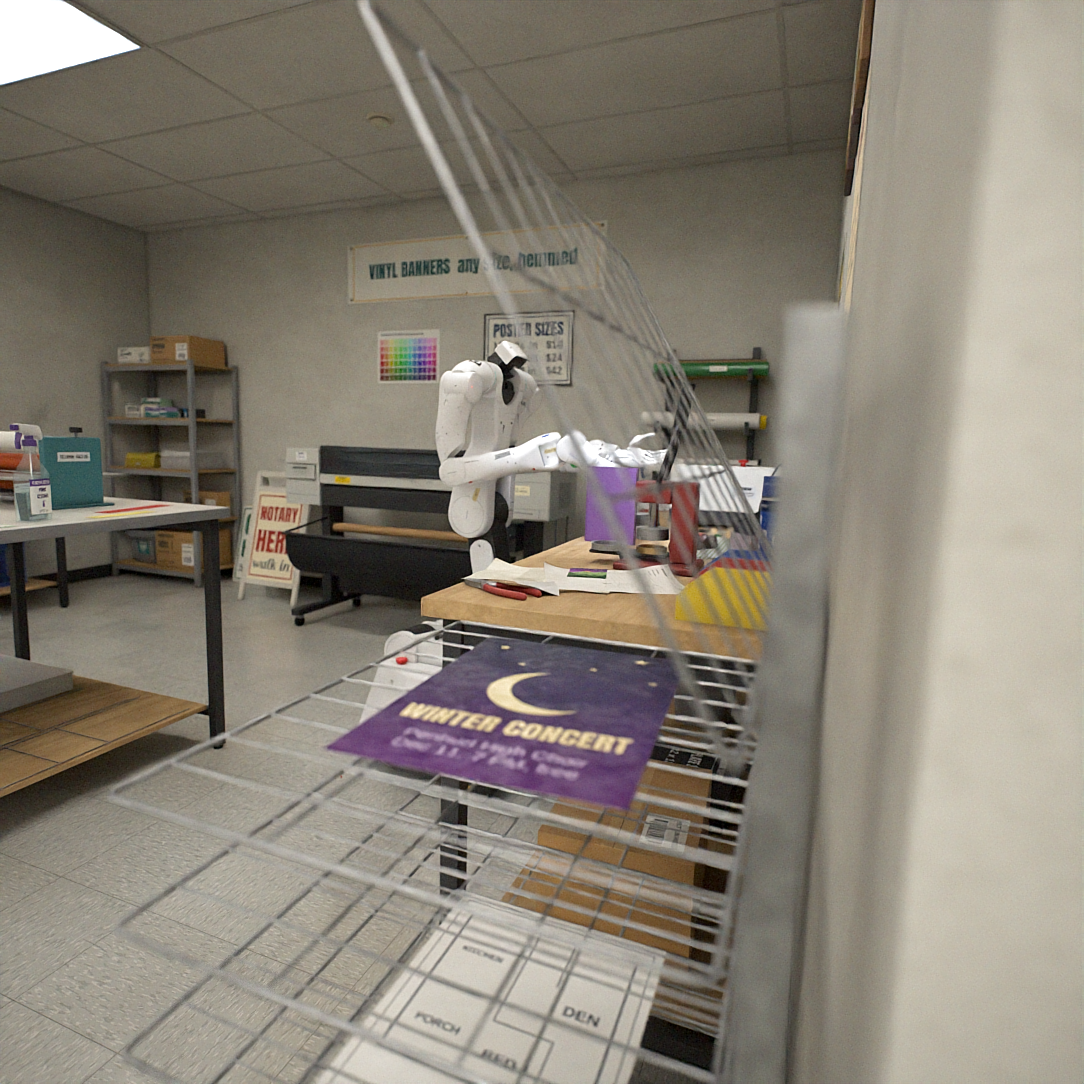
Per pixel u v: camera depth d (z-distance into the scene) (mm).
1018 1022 226
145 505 2455
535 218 4360
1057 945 219
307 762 2485
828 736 783
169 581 5412
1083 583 206
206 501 5434
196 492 5129
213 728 2556
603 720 713
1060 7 193
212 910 1703
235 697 3076
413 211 4679
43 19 2696
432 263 4666
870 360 609
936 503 236
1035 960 222
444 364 4721
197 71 3077
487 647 950
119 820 2084
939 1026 236
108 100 3371
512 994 794
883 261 554
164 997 1438
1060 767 213
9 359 4746
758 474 2330
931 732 226
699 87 3095
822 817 769
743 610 1091
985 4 222
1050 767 214
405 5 2566
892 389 407
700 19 2601
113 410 5476
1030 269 202
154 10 2638
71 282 5094
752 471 2336
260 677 3337
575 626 1141
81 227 5131
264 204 4839
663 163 3944
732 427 3756
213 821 2092
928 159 330
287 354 5215
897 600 312
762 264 3889
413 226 4691
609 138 3639
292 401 5247
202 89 3237
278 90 3227
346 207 4855
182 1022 1378
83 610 4479
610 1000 788
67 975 1489
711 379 4065
